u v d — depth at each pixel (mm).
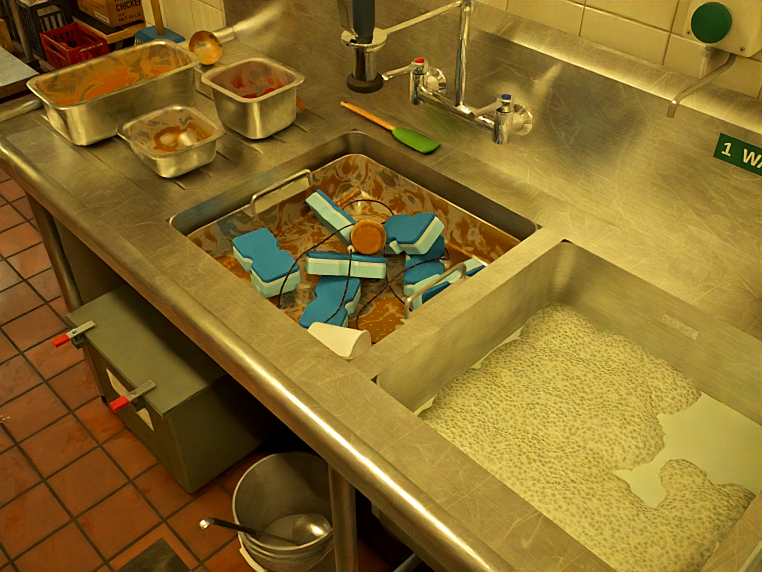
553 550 865
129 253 1226
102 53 3793
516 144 1405
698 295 1191
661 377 1231
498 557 829
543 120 1333
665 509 1063
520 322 1341
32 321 2431
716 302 1179
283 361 1088
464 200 1445
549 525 889
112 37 3793
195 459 1863
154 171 1451
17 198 2951
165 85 1568
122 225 1334
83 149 1528
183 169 1432
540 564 852
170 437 1781
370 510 1910
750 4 967
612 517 1042
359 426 999
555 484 1081
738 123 1083
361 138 1586
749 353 1140
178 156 1406
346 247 1487
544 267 1302
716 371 1200
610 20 1202
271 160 1494
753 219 1133
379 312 1347
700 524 1029
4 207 2906
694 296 1189
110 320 1898
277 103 1515
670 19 1131
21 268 2631
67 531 1868
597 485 1086
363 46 1115
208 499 1935
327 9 1616
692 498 1066
